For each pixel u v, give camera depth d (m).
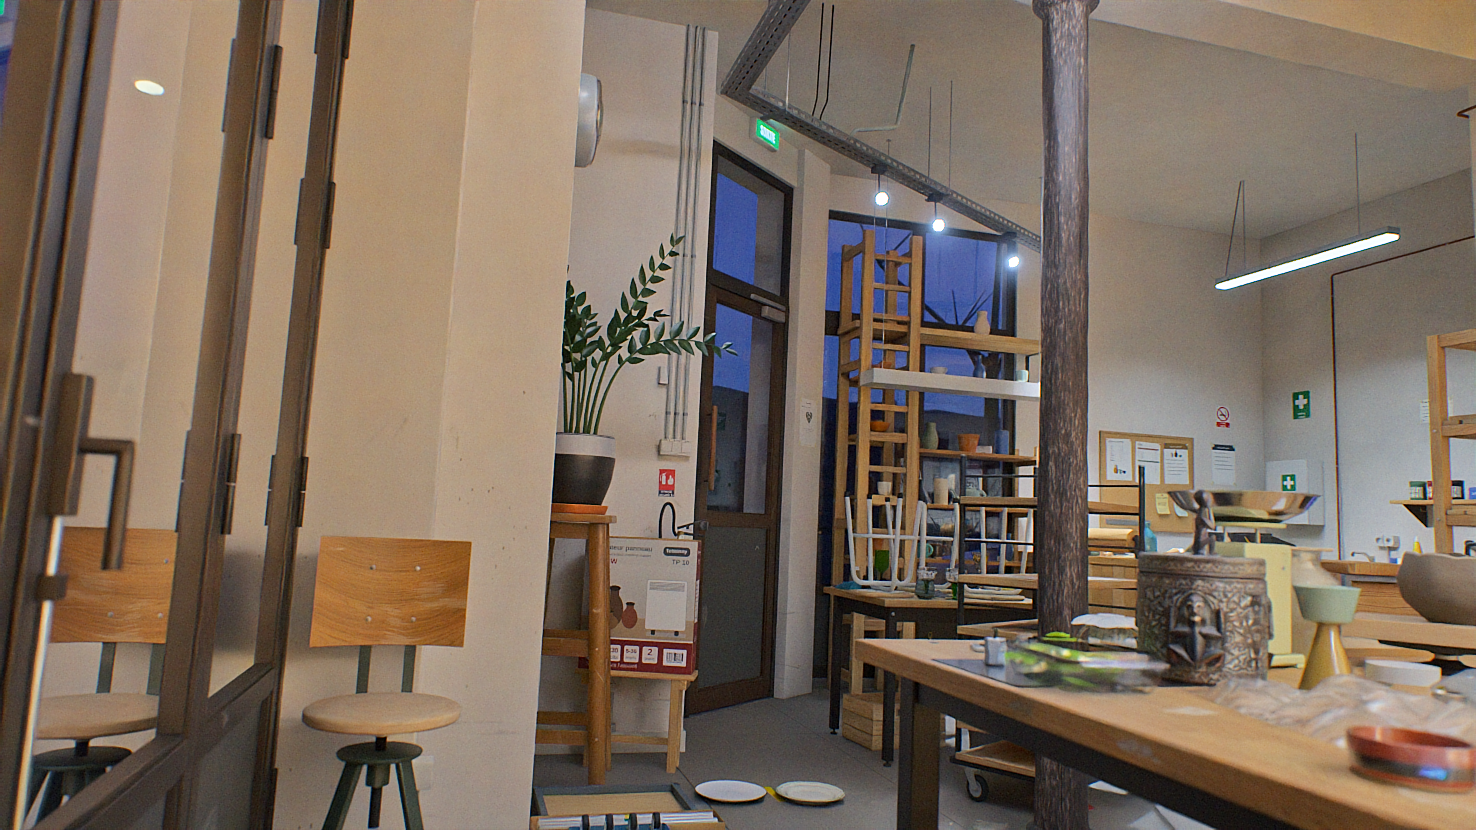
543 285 2.770
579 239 4.368
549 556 3.895
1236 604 1.519
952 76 5.007
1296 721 1.196
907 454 5.940
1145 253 7.114
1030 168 6.211
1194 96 5.106
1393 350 6.266
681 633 3.953
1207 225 7.162
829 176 6.302
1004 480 6.632
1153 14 3.747
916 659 1.687
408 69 2.510
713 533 5.269
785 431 5.872
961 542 3.848
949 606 4.253
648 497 4.334
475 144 2.757
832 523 6.176
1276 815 0.933
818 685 6.075
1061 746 1.381
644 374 4.388
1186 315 7.159
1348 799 0.867
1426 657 2.092
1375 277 6.433
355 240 2.430
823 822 3.326
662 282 4.456
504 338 2.724
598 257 4.384
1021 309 6.770
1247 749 1.060
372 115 2.473
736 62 3.716
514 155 2.785
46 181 0.880
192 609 1.510
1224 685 1.381
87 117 0.930
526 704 2.639
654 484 4.348
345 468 2.368
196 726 1.542
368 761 1.955
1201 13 3.724
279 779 2.258
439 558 2.289
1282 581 1.807
